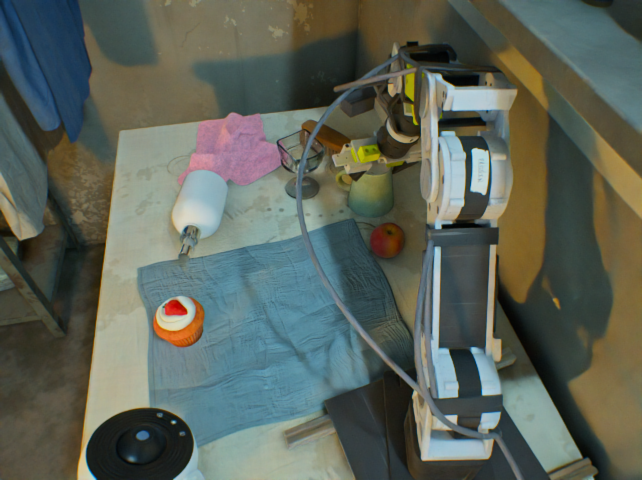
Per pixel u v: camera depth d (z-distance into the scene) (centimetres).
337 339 77.4
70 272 188.1
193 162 105.2
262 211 96.7
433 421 52.1
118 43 142.5
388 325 79.1
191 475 54.7
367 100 79.6
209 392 71.4
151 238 92.0
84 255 193.8
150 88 154.5
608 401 62.9
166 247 90.5
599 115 33.0
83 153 166.5
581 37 37.9
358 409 67.2
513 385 72.4
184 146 110.7
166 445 56.8
